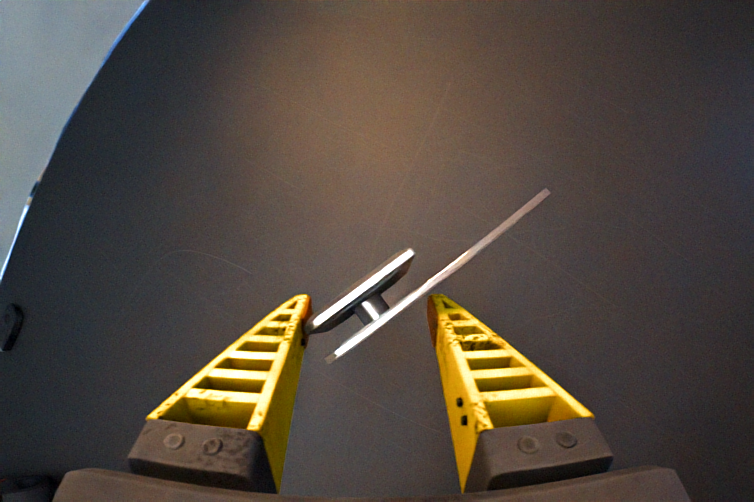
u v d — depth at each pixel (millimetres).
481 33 367
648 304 287
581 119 331
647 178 309
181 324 347
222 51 414
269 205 358
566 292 302
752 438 238
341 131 364
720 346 265
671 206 300
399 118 358
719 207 291
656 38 337
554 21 359
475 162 338
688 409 260
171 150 393
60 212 406
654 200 304
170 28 442
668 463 252
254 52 405
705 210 293
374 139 357
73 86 427
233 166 374
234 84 398
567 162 325
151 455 67
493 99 348
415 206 337
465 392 92
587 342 290
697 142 307
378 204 342
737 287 272
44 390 358
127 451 327
